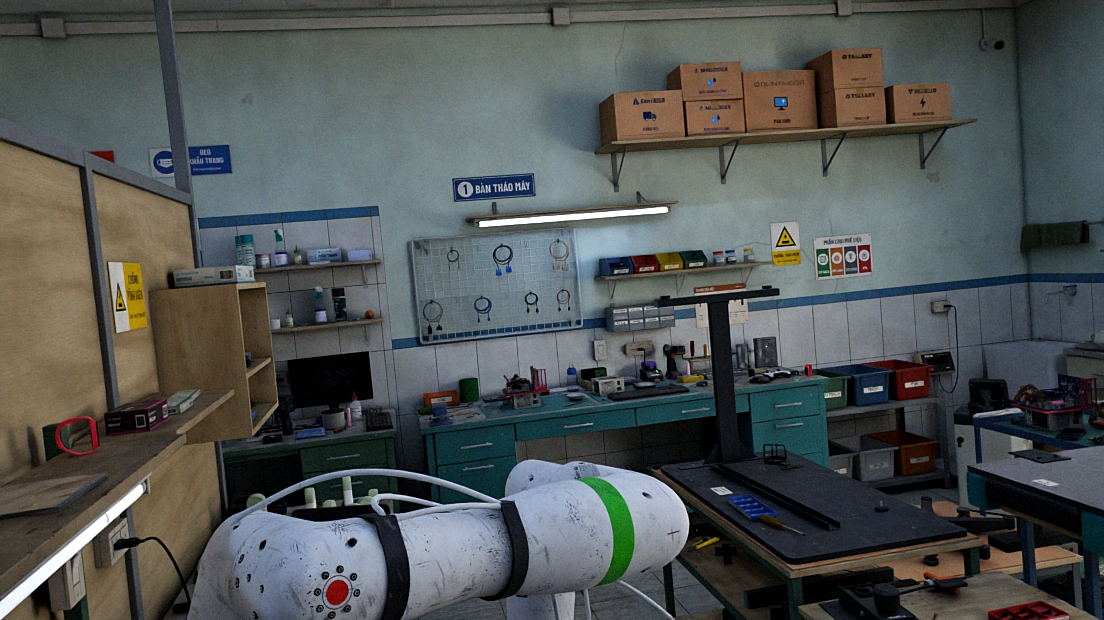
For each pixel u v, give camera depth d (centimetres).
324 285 469.3
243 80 456.7
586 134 497.5
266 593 67.5
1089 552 220.0
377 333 476.3
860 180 535.9
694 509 290.7
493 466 413.7
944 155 547.7
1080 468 240.8
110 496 116.4
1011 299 562.0
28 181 161.5
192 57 450.9
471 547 79.5
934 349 551.4
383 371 477.7
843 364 538.1
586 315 501.5
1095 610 220.6
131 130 446.0
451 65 479.6
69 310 175.2
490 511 84.6
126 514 193.8
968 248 553.9
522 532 83.3
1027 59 547.6
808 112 507.0
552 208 494.8
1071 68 514.8
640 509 93.9
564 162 495.3
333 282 470.4
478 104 483.6
